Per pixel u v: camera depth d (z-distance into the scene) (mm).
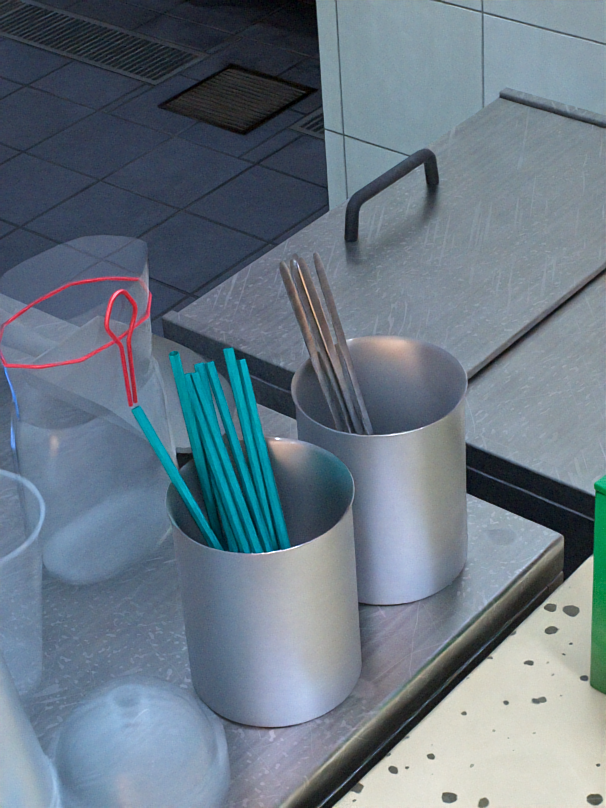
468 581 1179
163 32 3971
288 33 3928
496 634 1183
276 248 1666
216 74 3783
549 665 1143
